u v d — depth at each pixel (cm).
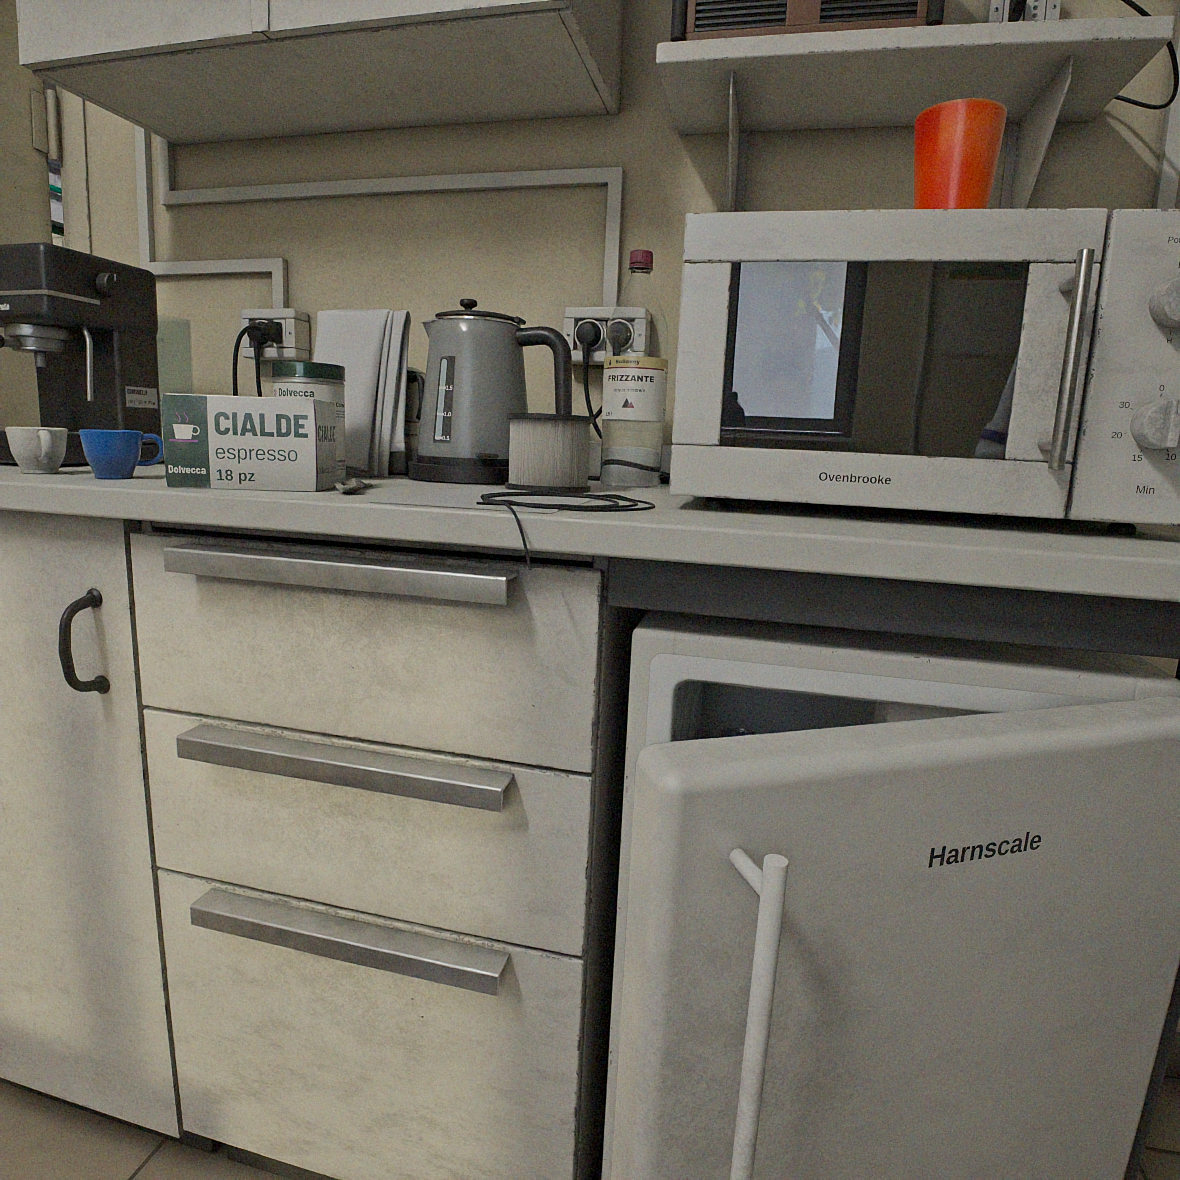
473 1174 79.1
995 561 53.3
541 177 113.8
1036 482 63.2
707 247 66.3
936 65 85.2
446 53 94.5
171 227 132.1
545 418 84.3
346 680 72.0
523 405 100.0
